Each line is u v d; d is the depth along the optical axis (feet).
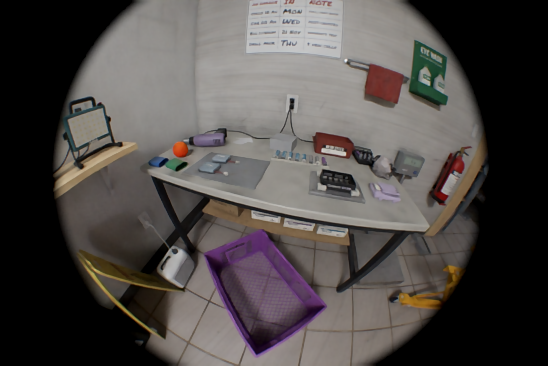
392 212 1.166
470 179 1.838
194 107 3.191
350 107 2.443
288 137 2.423
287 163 1.977
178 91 2.538
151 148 2.248
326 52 2.039
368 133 2.568
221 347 1.301
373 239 3.210
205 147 2.355
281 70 2.439
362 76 2.076
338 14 1.557
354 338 1.363
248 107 2.981
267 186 1.495
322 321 1.798
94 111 0.778
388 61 1.741
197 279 2.428
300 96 2.612
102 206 1.317
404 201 1.310
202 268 2.684
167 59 1.938
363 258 2.754
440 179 2.183
